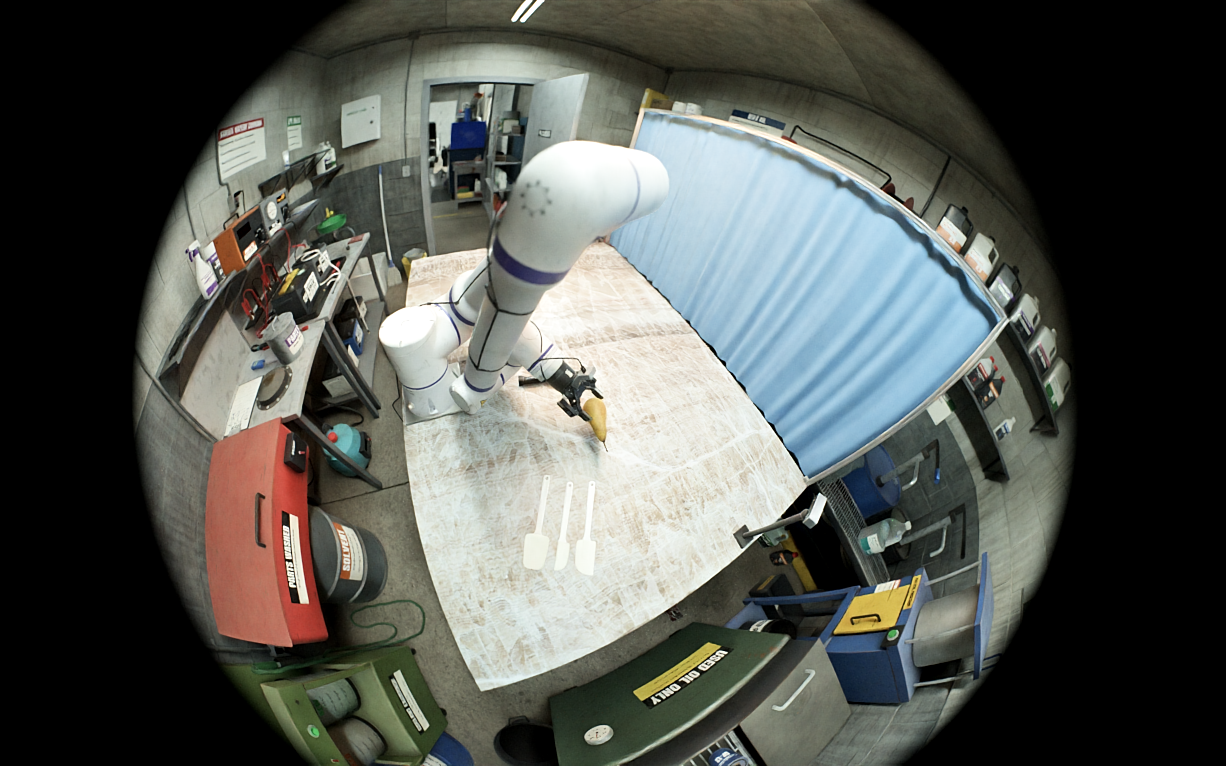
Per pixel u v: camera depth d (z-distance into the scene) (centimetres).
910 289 44.0
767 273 89.3
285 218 63.1
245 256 38.0
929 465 95.8
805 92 82.8
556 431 81.7
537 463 74.2
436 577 49.2
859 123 67.2
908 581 44.0
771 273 87.2
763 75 97.6
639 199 28.8
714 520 74.6
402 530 116.6
